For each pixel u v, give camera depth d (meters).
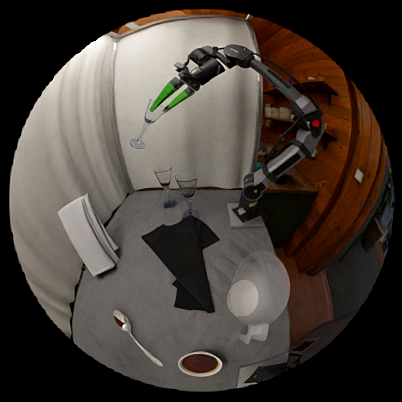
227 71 0.273
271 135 1.308
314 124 0.161
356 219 0.308
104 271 0.260
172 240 0.378
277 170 0.292
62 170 0.190
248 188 0.342
